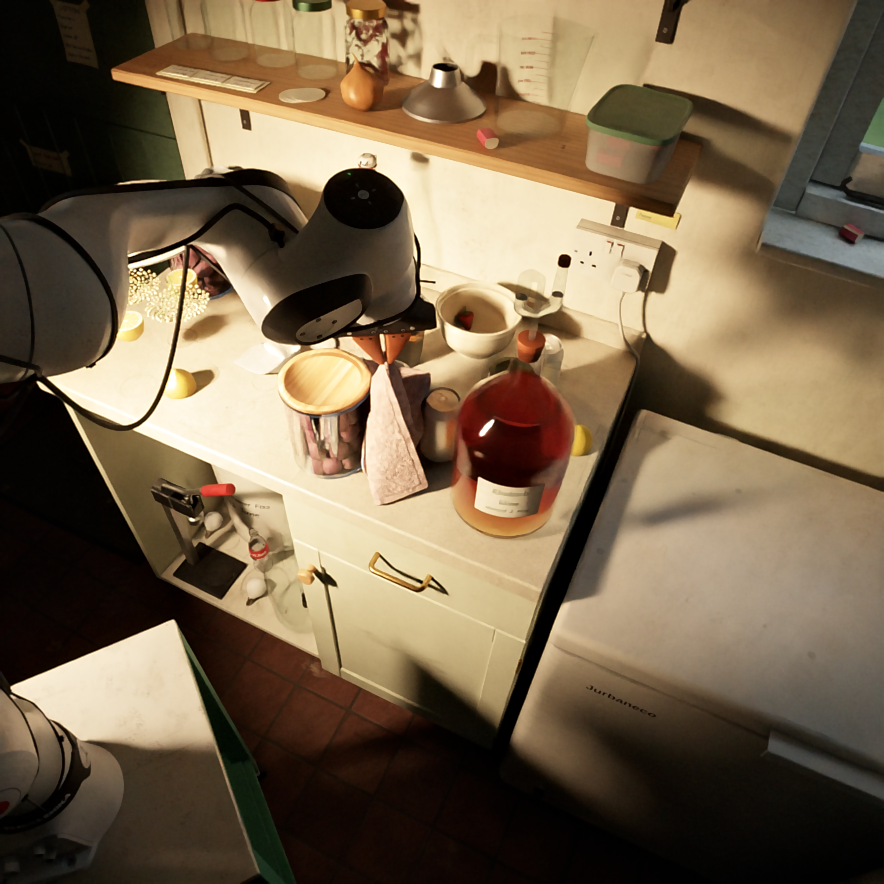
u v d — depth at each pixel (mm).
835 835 1063
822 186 1091
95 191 520
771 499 1160
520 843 1541
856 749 882
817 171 1084
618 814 1413
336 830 1544
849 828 1026
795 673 951
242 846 826
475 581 1053
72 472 2194
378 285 655
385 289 675
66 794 741
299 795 1593
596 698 1085
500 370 1056
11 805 559
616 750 1191
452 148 965
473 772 1645
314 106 1042
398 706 1744
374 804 1585
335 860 1504
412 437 1031
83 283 444
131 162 1580
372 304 694
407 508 1057
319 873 1483
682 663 957
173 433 1140
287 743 1670
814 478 1195
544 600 1171
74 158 1657
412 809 1582
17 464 2207
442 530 1033
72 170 1692
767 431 1325
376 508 1055
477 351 1241
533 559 1005
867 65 955
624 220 1158
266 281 601
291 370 1019
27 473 2184
